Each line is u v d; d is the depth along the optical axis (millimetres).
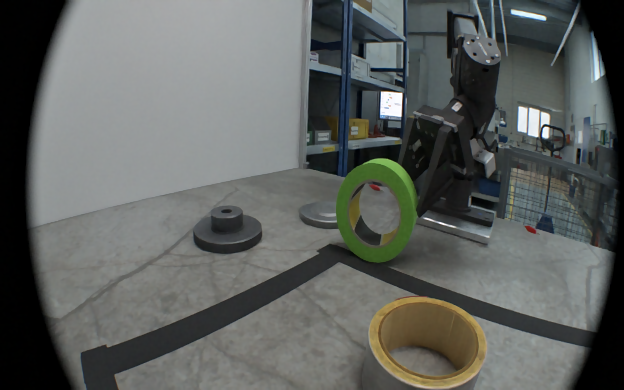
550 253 403
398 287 345
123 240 384
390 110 2775
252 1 740
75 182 422
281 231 494
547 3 5317
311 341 253
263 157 885
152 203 568
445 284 347
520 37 9163
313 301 315
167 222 480
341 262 404
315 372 217
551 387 147
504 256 412
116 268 305
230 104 756
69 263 273
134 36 488
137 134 549
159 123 594
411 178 429
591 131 4666
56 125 358
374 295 329
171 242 409
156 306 261
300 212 555
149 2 495
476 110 365
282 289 332
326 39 2143
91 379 137
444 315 229
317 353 239
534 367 180
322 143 1603
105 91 457
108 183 500
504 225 555
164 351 205
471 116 365
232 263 377
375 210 627
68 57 351
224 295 307
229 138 773
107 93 463
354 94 2559
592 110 4500
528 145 9707
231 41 717
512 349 214
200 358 211
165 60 573
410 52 4416
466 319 210
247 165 839
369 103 2790
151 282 299
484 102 369
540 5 5564
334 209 562
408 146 411
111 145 495
